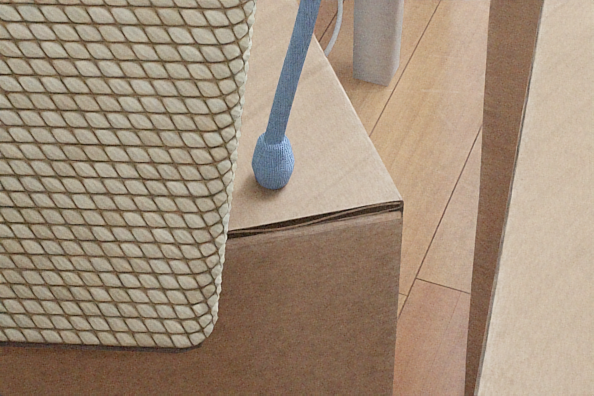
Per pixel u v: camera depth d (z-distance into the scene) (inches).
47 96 20.40
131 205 21.21
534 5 38.42
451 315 48.24
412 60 58.57
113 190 21.08
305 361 25.87
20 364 24.30
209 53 20.11
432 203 52.29
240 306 25.09
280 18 29.12
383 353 26.30
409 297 48.78
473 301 42.27
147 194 21.15
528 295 23.67
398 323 47.88
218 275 22.21
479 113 56.22
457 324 47.95
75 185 21.04
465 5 61.59
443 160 54.07
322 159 25.99
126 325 22.20
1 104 20.44
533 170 25.99
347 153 26.13
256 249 24.79
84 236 21.43
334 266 25.33
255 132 26.49
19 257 21.65
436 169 53.67
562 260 24.30
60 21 19.89
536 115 27.16
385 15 56.18
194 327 22.22
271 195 25.25
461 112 56.22
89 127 20.65
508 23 38.90
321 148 26.21
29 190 21.10
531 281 23.91
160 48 20.09
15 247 21.52
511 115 39.77
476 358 42.86
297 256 25.05
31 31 19.94
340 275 25.43
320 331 25.73
